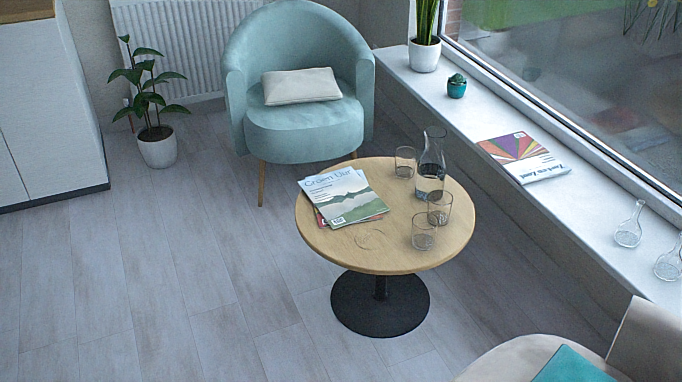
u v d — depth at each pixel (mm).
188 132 3164
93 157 2555
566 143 2145
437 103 2420
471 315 2124
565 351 1383
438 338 2041
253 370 1941
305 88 2462
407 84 2564
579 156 2096
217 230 2512
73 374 1934
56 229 2525
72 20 2779
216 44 3030
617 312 1960
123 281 2273
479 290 2222
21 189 2507
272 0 3011
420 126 2982
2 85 2241
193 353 1998
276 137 2378
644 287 1583
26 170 2469
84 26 2815
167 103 3101
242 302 2182
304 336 2053
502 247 2413
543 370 1350
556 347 1488
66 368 1953
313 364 1958
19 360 1980
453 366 1948
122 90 3067
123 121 3153
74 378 1921
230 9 2954
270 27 2628
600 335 2047
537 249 2277
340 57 2679
